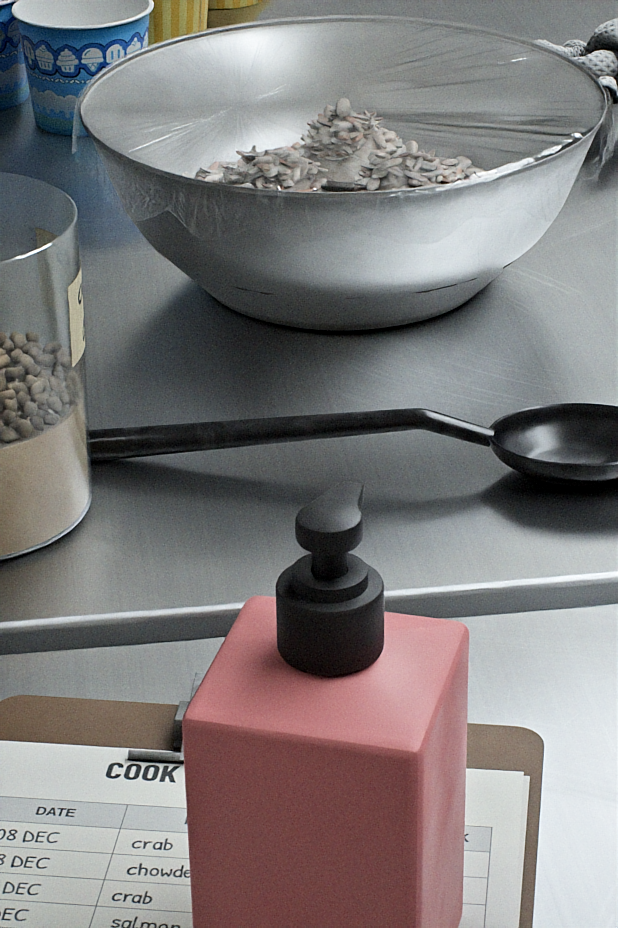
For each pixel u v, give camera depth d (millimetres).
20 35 1519
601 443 1108
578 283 1295
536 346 1221
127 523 1056
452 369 1197
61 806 854
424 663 708
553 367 1197
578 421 1114
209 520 1057
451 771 728
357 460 1108
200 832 706
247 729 683
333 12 1772
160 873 817
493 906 798
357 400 1166
